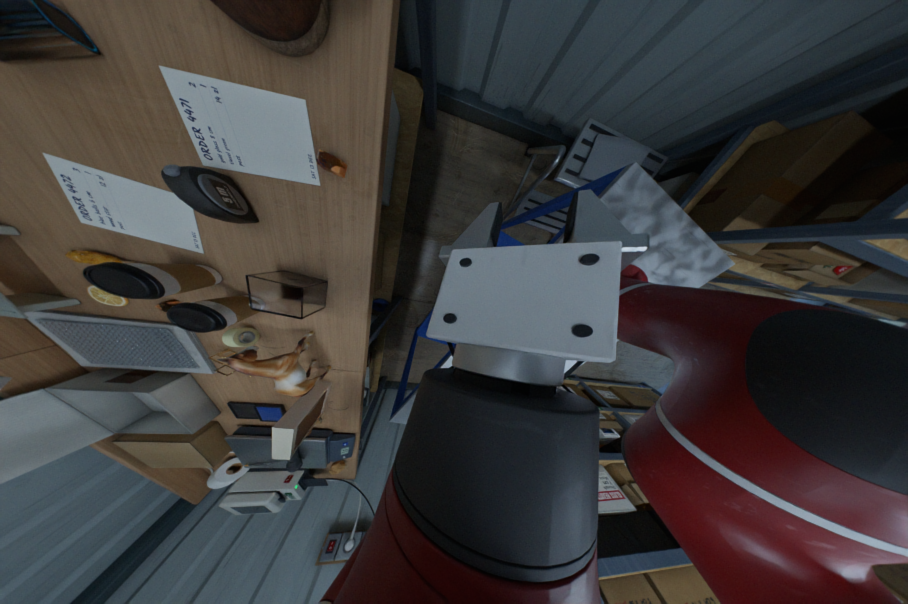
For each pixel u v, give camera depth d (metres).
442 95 0.707
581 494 0.051
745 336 0.152
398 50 0.603
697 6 0.381
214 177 0.232
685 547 0.176
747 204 0.523
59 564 0.523
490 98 0.701
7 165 0.235
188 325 0.278
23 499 0.442
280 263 0.328
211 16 0.186
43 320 0.346
